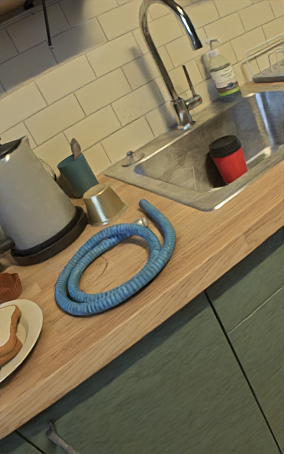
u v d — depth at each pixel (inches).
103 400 22.55
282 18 47.31
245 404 29.14
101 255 26.64
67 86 37.80
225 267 21.90
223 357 26.26
